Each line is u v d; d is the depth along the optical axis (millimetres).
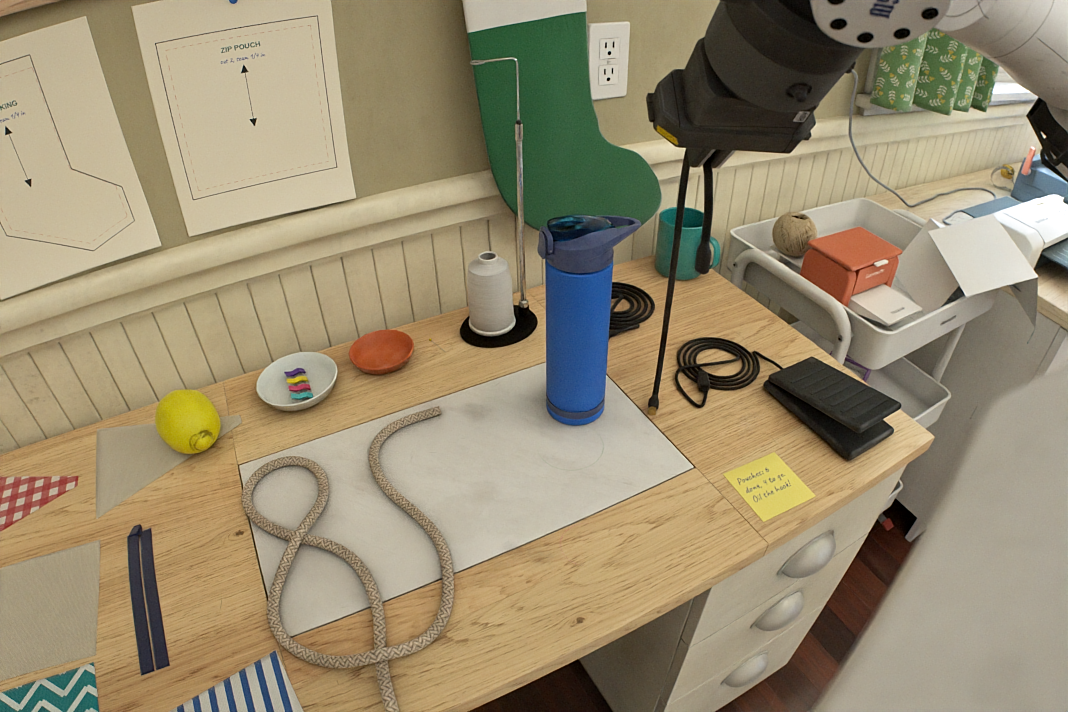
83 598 526
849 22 252
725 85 375
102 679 463
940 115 1277
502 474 688
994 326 1112
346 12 641
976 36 282
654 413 758
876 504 798
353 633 529
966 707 52
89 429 717
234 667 491
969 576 70
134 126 589
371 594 551
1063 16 265
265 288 784
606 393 796
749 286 1305
